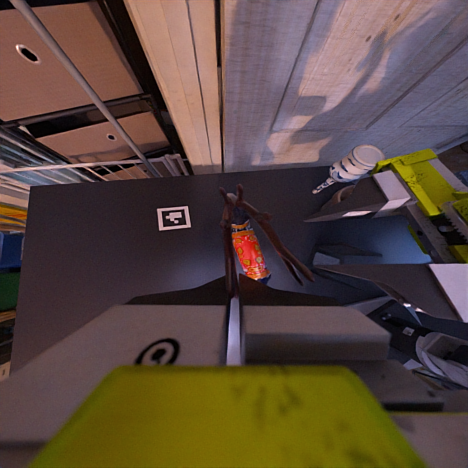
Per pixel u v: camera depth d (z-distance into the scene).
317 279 0.365
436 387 0.764
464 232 0.080
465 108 0.351
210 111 0.303
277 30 0.181
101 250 0.335
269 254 0.370
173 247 0.352
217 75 0.241
